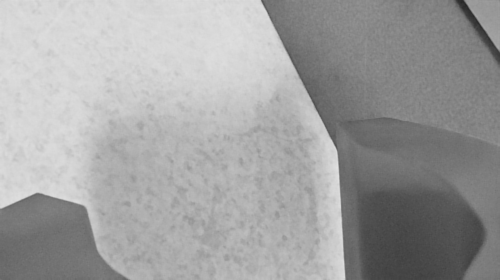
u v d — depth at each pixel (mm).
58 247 96
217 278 274
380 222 123
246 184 303
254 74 337
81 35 292
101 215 259
